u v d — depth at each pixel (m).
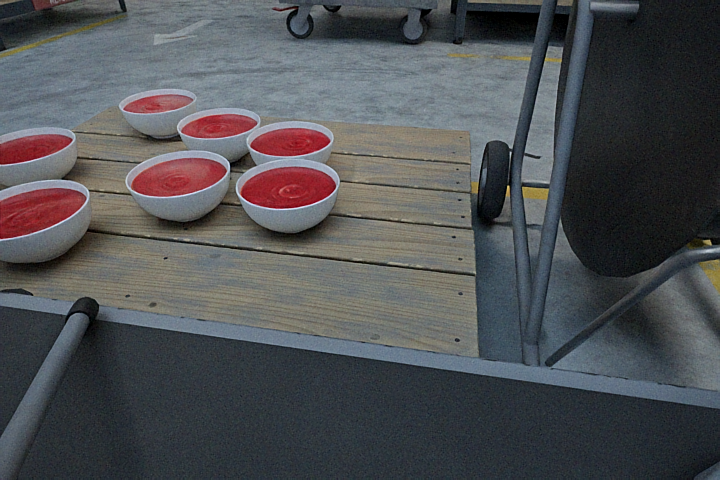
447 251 0.602
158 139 0.895
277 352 0.375
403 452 0.307
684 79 0.376
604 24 0.580
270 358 0.370
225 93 1.465
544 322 0.664
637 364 0.604
